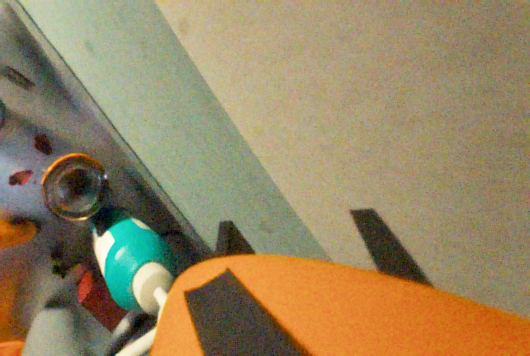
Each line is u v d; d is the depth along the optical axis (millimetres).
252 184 158
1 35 361
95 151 400
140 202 422
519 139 68
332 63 80
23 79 349
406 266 50
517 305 98
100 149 403
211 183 206
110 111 300
